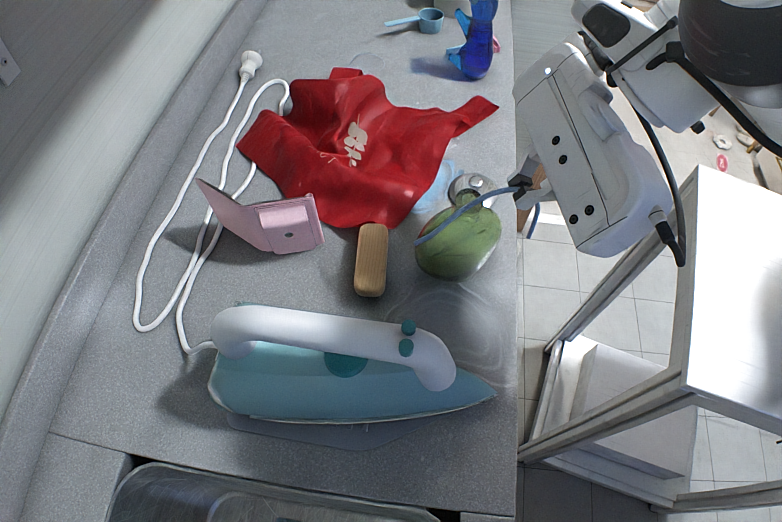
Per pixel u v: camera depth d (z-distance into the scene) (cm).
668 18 26.3
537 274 152.4
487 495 40.8
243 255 53.9
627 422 65.1
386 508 42.4
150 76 55.0
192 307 50.2
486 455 42.7
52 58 38.5
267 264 53.3
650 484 104.3
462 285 52.4
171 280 51.9
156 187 58.3
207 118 66.6
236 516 59.2
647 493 104.2
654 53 27.1
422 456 42.6
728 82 17.6
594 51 35.7
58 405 43.7
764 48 15.1
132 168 53.2
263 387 38.2
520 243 158.9
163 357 47.0
